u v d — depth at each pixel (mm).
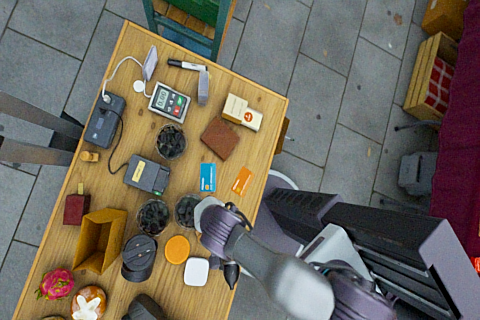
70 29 1543
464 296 512
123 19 1614
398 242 546
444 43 2005
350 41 1977
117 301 855
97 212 770
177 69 943
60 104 1508
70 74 1529
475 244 1205
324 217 852
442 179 1388
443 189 1386
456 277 510
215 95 969
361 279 355
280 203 1221
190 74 952
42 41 1506
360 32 2002
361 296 316
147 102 912
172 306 892
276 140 1013
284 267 349
